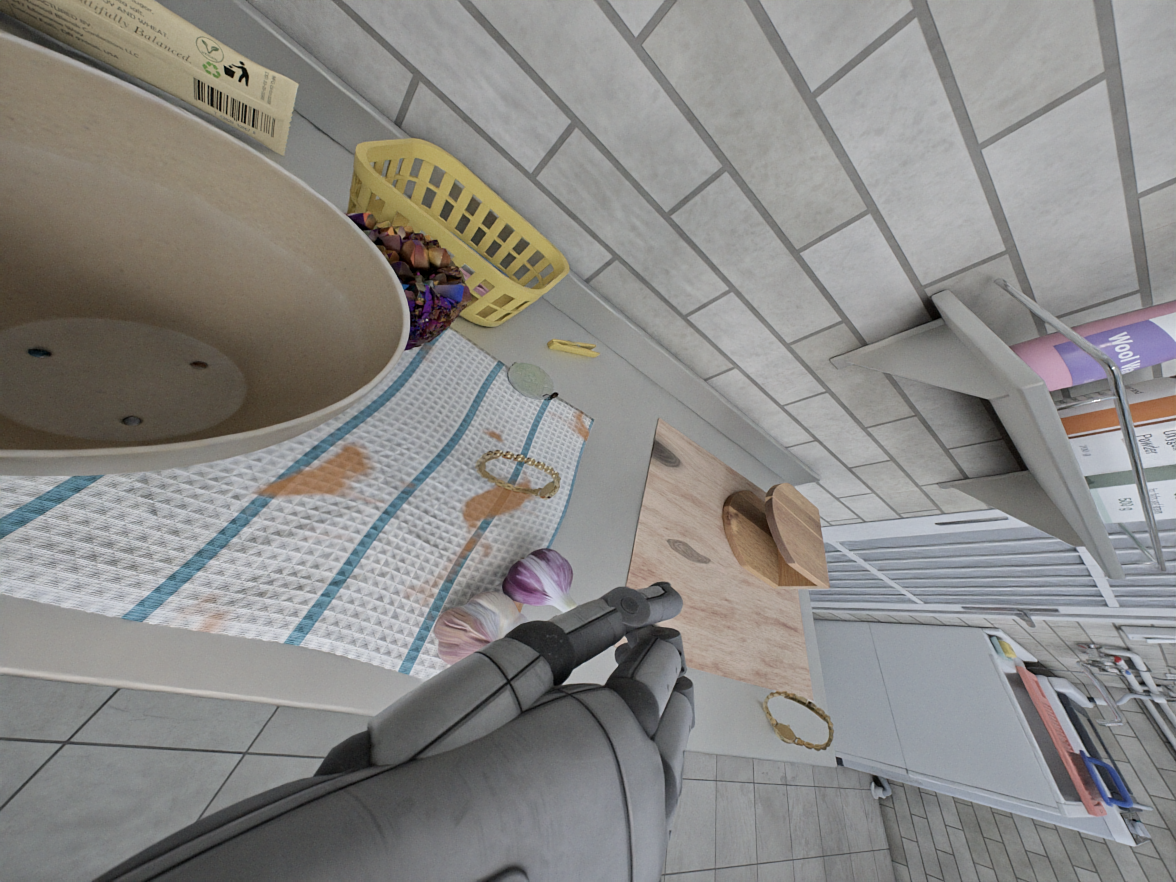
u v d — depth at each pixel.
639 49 0.270
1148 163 0.271
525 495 0.309
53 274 0.168
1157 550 0.415
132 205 0.164
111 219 0.165
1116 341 0.288
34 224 0.155
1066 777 1.282
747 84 0.275
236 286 0.197
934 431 0.541
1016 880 1.556
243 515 0.192
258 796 0.063
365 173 0.257
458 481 0.277
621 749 0.081
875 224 0.335
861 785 1.900
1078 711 1.509
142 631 0.157
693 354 0.501
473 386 0.323
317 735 0.765
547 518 0.312
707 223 0.360
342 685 0.189
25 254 0.159
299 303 0.201
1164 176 0.276
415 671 0.209
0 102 0.127
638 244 0.390
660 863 0.080
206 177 0.160
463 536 0.261
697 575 0.410
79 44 0.232
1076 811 1.038
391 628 0.211
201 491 0.186
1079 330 0.302
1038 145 0.274
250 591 0.181
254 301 0.202
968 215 0.317
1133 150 0.267
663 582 0.148
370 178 0.258
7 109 0.129
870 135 0.286
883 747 1.264
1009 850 1.611
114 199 0.160
